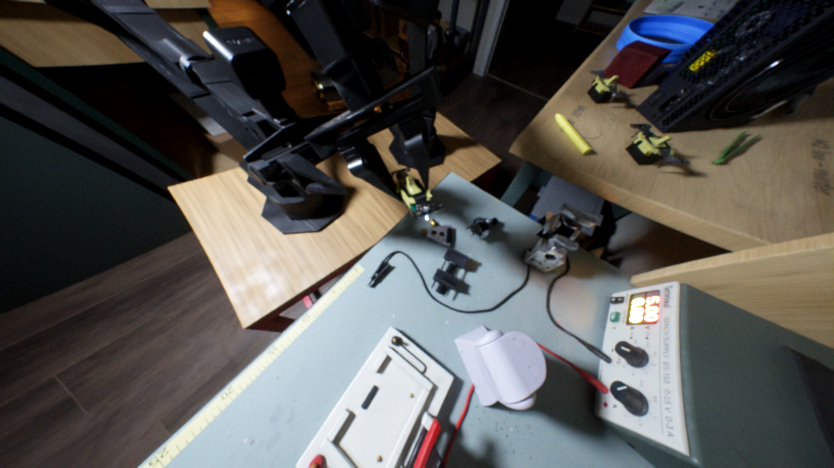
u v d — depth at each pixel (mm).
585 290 396
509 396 228
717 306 295
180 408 866
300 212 551
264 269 513
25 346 949
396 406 275
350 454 254
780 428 242
